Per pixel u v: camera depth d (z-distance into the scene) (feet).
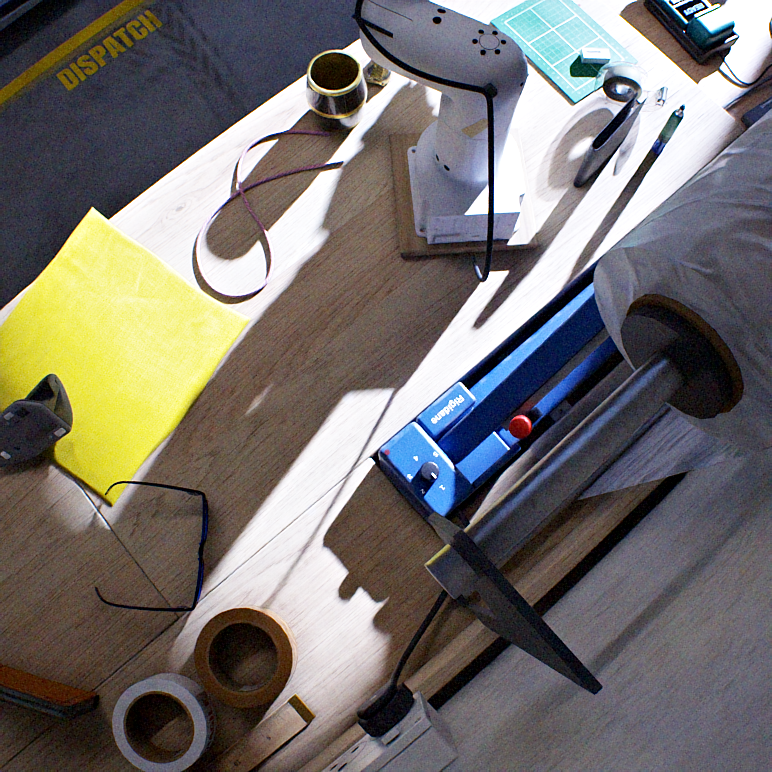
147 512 2.739
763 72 3.724
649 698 1.194
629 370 2.890
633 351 1.435
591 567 2.522
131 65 6.495
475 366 2.903
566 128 3.131
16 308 2.909
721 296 1.146
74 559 2.693
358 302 2.935
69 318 2.903
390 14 2.113
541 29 3.244
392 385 2.862
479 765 1.556
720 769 0.825
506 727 1.663
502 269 2.975
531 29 3.242
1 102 6.408
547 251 2.996
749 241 1.165
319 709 2.590
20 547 2.697
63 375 2.850
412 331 2.911
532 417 2.570
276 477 2.778
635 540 2.344
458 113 2.324
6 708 2.555
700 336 1.240
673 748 0.970
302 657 2.632
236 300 2.930
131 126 6.339
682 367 1.313
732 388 1.275
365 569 2.707
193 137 6.313
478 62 2.105
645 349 1.387
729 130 3.155
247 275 2.954
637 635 1.534
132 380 2.849
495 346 2.904
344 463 2.793
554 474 1.272
